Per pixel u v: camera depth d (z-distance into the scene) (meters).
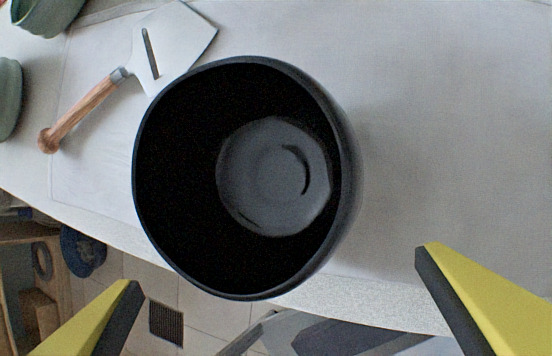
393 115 0.216
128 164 0.284
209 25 0.256
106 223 0.296
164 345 1.335
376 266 0.217
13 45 0.397
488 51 0.196
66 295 1.527
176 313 1.306
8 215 1.249
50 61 0.345
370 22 0.222
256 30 0.249
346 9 0.227
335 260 0.225
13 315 1.345
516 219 0.188
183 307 1.299
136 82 0.285
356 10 0.225
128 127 0.286
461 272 0.051
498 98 0.194
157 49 0.270
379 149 0.219
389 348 0.388
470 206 0.199
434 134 0.208
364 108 0.222
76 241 1.491
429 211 0.207
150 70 0.267
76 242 1.427
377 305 0.216
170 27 0.268
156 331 1.344
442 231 0.204
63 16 0.293
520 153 0.189
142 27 0.277
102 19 0.309
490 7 0.194
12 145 0.374
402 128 0.214
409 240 0.210
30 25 0.275
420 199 0.209
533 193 0.185
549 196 0.181
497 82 0.194
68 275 1.551
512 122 0.191
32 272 1.530
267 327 1.021
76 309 1.552
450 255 0.057
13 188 0.370
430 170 0.208
